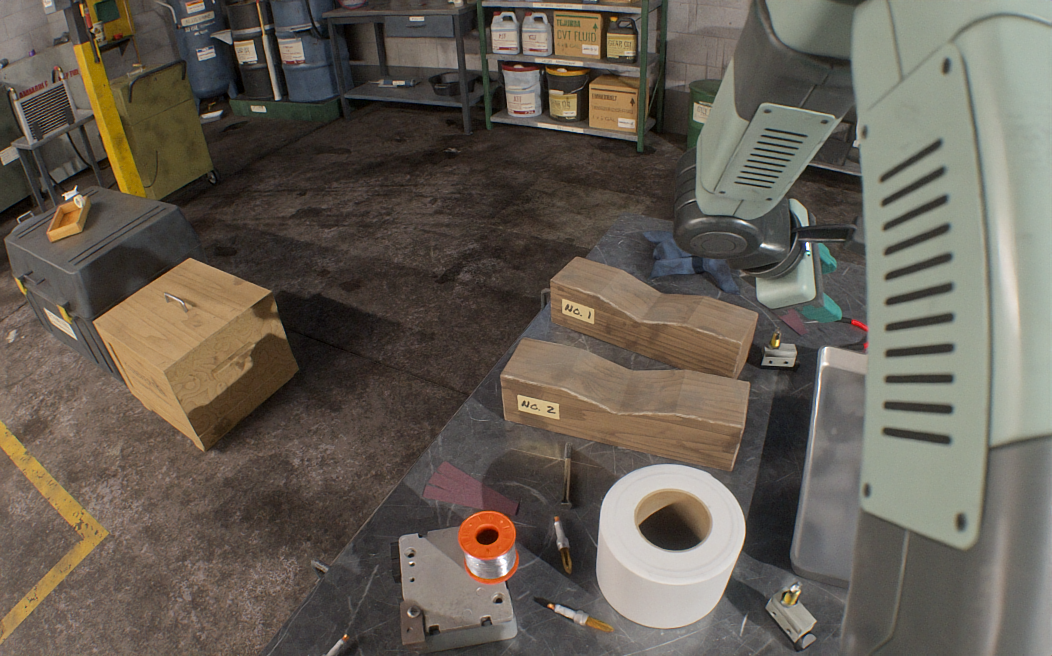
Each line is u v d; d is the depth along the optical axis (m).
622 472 0.800
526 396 0.837
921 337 0.134
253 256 3.041
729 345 0.873
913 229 0.138
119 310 1.973
